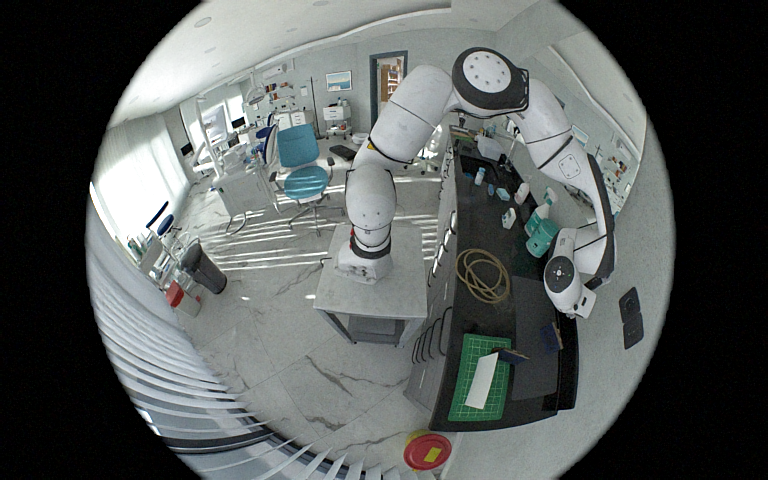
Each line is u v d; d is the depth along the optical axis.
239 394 0.746
